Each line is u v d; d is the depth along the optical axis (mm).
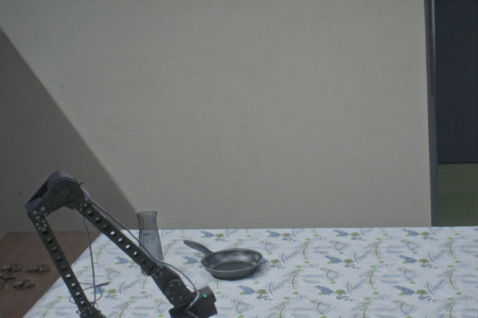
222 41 3897
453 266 3237
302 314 2976
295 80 3887
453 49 7105
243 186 4043
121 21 3948
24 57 4062
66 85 4062
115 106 4048
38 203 2424
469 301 2971
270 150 3981
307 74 3872
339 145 3925
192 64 3944
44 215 2435
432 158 4841
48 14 3994
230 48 3899
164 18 3914
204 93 3967
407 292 3069
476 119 7209
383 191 3944
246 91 3934
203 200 4090
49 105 4099
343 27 3798
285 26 3837
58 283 3364
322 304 3033
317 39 3828
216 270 3256
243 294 3153
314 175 3977
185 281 3293
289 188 4010
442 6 7039
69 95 4071
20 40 4045
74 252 3642
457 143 7281
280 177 4004
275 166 3996
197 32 3905
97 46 3994
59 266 2501
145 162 4091
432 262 3283
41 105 4105
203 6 3873
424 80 3798
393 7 3745
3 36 4054
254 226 4081
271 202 4040
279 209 4042
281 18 3831
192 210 4110
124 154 4098
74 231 3867
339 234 3603
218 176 4050
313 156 3956
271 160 3992
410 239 3499
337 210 3999
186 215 4121
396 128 3867
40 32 4021
